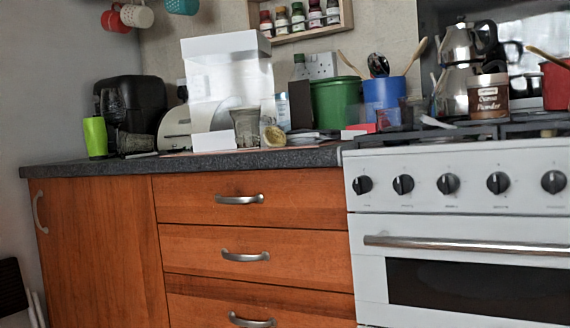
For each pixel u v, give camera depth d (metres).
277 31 1.704
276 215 1.168
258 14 1.783
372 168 0.995
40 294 1.753
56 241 1.679
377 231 1.001
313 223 1.116
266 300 1.219
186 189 1.316
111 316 1.568
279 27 1.676
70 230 1.626
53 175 1.593
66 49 1.866
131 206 1.445
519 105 1.311
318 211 1.104
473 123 1.037
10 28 1.695
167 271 1.399
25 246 1.714
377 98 1.410
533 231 0.844
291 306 1.180
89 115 1.939
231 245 1.257
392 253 0.989
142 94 1.844
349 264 1.080
